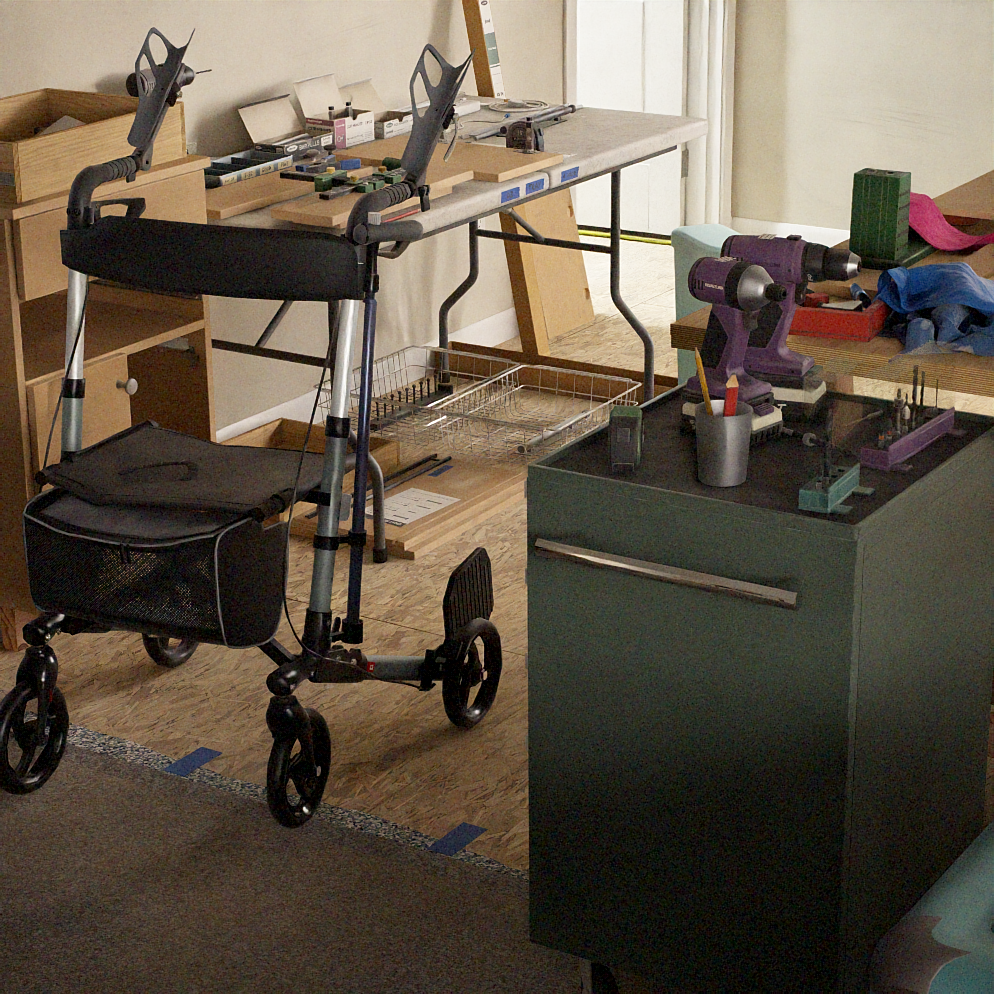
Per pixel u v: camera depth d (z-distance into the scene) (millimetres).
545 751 3093
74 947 3449
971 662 3173
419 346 6114
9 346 4269
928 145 7229
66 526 3681
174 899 3582
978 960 2065
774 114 7483
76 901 3579
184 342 4734
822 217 7496
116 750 4081
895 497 2841
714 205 7599
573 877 3130
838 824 2875
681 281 5612
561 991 3319
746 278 2999
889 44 7202
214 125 5342
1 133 4640
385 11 5833
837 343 3349
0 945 3457
